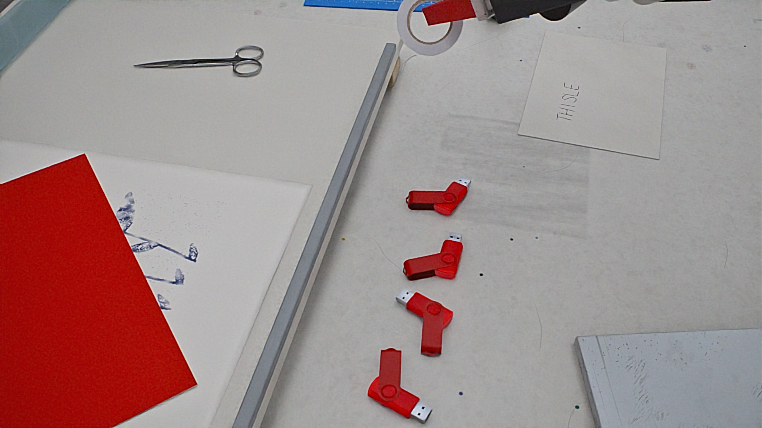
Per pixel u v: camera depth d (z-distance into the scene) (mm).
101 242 633
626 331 615
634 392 564
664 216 705
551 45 906
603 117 808
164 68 817
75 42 857
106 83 800
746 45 900
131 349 558
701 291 642
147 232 645
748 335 598
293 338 616
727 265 662
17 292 597
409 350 606
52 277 607
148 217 658
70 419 520
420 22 949
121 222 654
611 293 642
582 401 571
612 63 877
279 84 793
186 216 658
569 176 745
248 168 701
